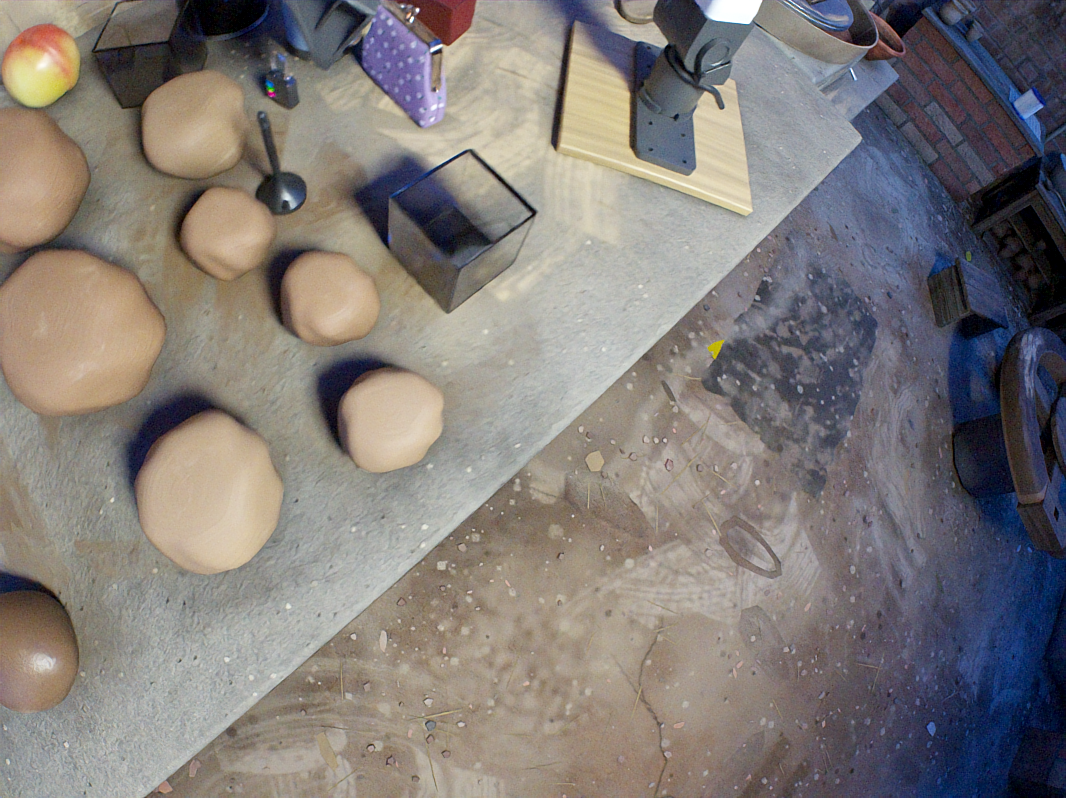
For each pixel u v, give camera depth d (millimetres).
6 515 283
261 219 342
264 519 301
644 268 463
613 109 491
